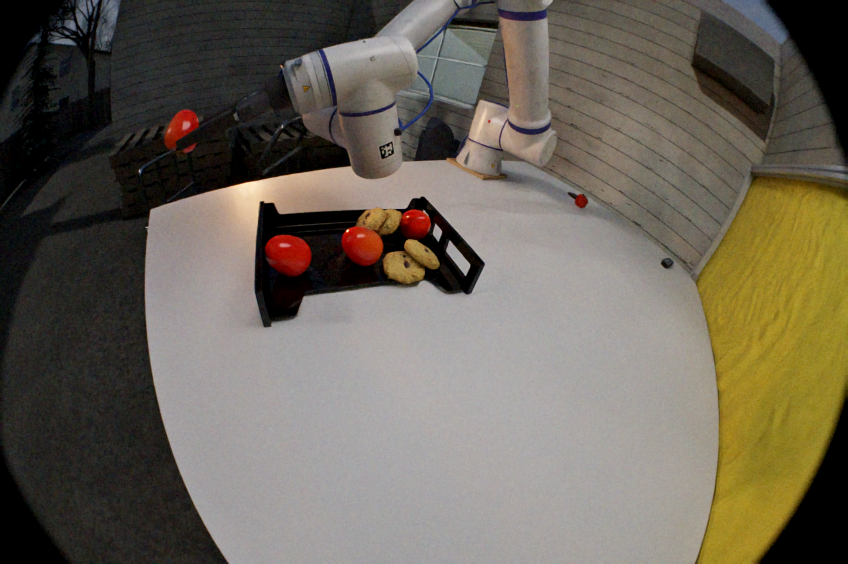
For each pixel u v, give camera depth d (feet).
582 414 1.060
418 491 0.735
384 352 1.149
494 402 1.060
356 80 1.062
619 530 0.583
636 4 2.633
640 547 0.480
